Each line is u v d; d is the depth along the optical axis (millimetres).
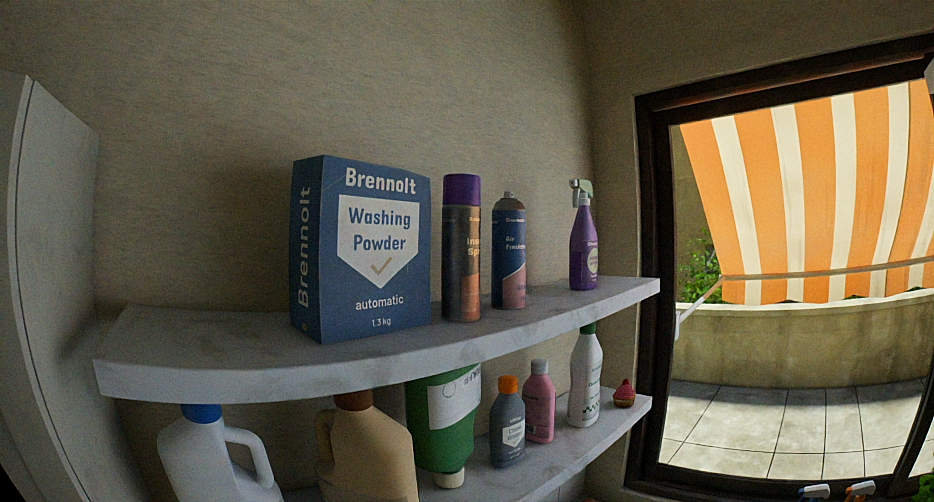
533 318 572
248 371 254
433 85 782
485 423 731
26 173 107
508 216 668
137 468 186
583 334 805
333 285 401
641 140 1129
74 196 216
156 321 282
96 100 301
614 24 1223
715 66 951
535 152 996
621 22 1203
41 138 133
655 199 1091
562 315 600
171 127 400
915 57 553
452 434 482
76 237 216
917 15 492
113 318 274
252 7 510
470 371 555
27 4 166
